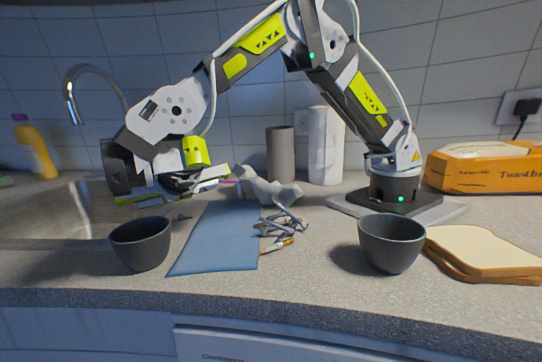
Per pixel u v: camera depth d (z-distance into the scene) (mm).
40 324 529
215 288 388
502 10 700
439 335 328
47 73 980
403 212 518
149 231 482
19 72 998
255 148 931
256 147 929
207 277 412
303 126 863
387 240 360
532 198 621
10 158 1143
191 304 393
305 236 507
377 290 369
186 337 419
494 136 791
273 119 882
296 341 385
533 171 610
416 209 528
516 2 693
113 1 859
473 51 732
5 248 549
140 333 496
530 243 466
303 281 390
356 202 598
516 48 720
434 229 463
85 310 498
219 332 407
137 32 870
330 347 375
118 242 400
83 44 918
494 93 756
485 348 322
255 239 504
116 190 328
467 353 329
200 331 412
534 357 314
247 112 891
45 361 564
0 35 963
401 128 507
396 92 457
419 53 750
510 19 703
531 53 719
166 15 836
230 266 428
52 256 510
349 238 493
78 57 937
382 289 370
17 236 816
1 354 574
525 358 316
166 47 868
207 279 408
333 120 694
